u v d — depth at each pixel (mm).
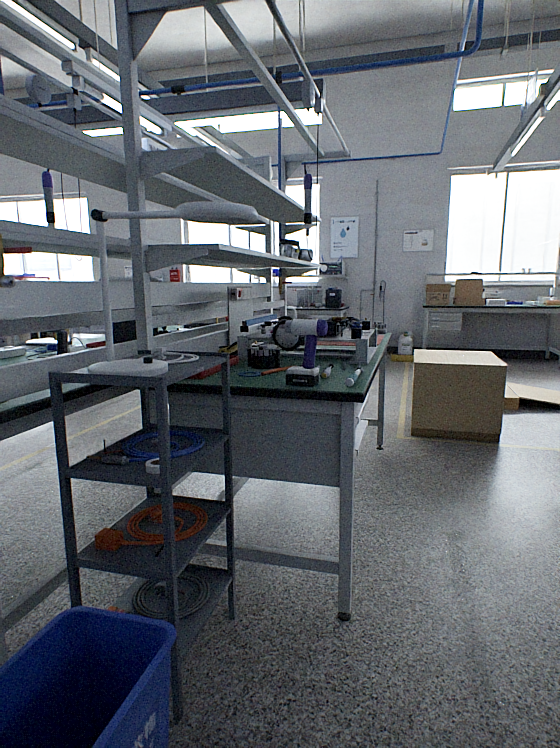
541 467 2862
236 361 1893
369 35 6566
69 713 959
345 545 1517
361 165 7061
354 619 1574
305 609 1623
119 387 1617
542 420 3838
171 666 1187
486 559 1912
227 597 1687
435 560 1906
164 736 896
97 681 970
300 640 1483
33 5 2766
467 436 3366
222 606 1640
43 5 2803
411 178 6916
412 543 2031
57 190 8450
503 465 2895
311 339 1457
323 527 2167
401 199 7003
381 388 3101
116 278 8196
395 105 6798
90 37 3203
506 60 6357
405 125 6811
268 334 2100
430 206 6918
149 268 1516
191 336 2082
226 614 1601
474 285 6511
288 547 2004
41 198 8724
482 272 6840
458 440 3358
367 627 1537
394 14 6065
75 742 975
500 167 5735
